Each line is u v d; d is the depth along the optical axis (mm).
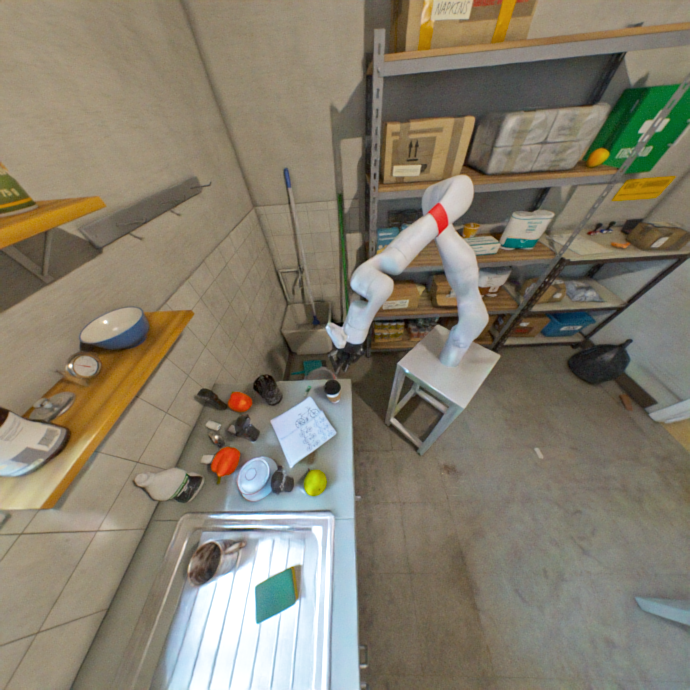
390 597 1044
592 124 883
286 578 514
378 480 1374
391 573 1097
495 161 991
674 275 1390
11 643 376
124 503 566
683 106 1020
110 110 584
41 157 447
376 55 722
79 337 452
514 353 1978
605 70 1002
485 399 1696
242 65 996
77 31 519
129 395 427
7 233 284
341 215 1449
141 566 565
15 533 386
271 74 1017
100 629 498
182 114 844
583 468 1346
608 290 1699
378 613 1013
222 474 648
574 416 1563
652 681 854
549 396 1678
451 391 883
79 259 502
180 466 726
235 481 685
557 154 957
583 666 886
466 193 499
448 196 485
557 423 1538
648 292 1516
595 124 883
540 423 1546
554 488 1288
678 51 975
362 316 526
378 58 727
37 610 408
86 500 488
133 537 584
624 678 862
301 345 1947
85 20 536
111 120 585
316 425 775
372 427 1605
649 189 1380
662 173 1319
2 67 401
